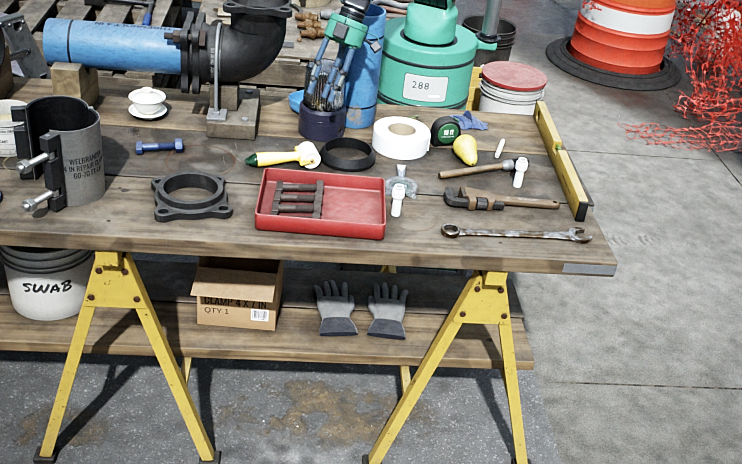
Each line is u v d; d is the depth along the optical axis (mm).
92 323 2359
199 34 2191
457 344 2457
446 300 2627
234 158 2218
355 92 2377
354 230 1951
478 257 1970
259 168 2189
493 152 2413
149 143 2192
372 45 2183
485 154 2397
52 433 2268
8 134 2060
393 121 2387
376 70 2369
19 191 1976
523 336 2522
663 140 4516
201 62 2221
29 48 3027
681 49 5394
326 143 2281
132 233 1886
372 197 2120
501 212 2139
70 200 1940
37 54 3074
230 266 2548
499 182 2269
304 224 1940
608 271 2017
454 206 2138
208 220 1962
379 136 2309
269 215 1927
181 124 2344
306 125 2337
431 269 3116
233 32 2223
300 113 2345
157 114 2355
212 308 2374
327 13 4207
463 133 2494
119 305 2043
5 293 2426
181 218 1950
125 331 2346
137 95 2318
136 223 1920
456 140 2334
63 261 2257
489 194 2150
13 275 2275
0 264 2531
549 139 2438
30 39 3022
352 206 2074
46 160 1849
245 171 2169
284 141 2328
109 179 2063
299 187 2087
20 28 2967
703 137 4588
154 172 2115
